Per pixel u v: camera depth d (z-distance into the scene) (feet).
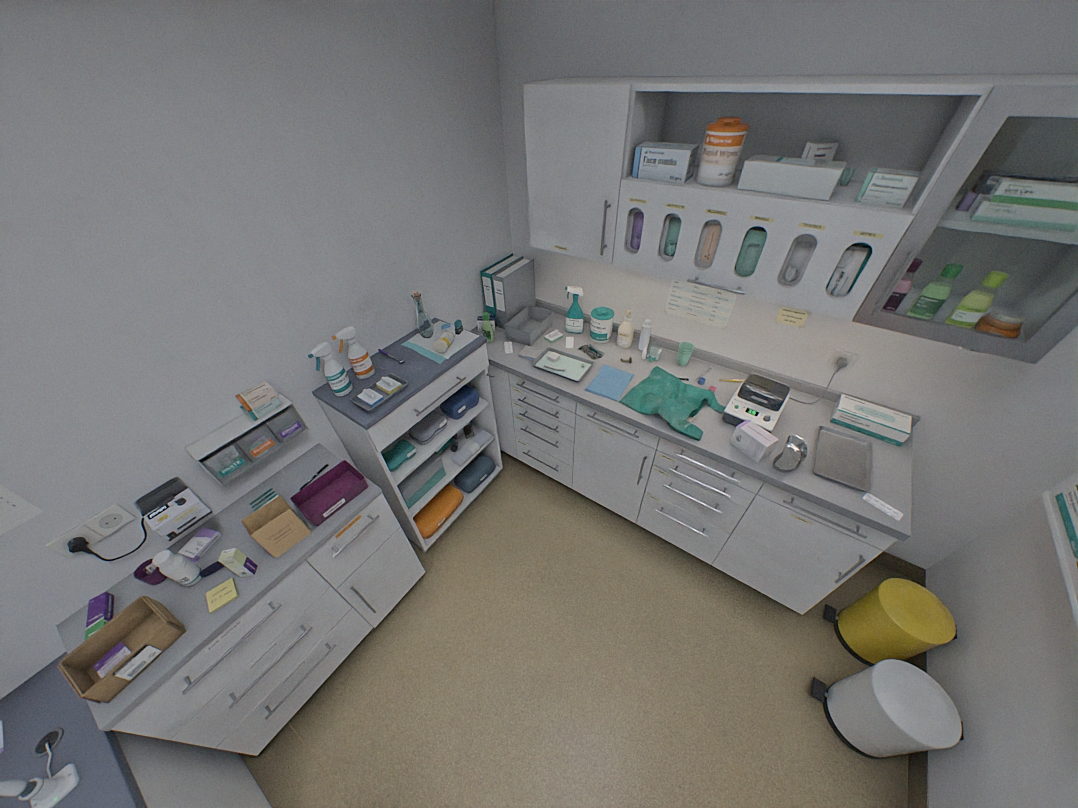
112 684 3.340
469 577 6.879
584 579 6.777
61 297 3.099
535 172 5.103
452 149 5.538
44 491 3.443
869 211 3.453
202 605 3.957
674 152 4.169
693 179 4.395
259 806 4.655
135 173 3.170
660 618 6.275
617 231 4.922
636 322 6.796
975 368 4.481
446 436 6.362
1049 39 3.053
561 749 5.156
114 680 3.345
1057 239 3.004
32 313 3.010
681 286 5.943
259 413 4.465
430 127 5.134
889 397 5.173
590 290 6.969
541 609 6.444
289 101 3.812
